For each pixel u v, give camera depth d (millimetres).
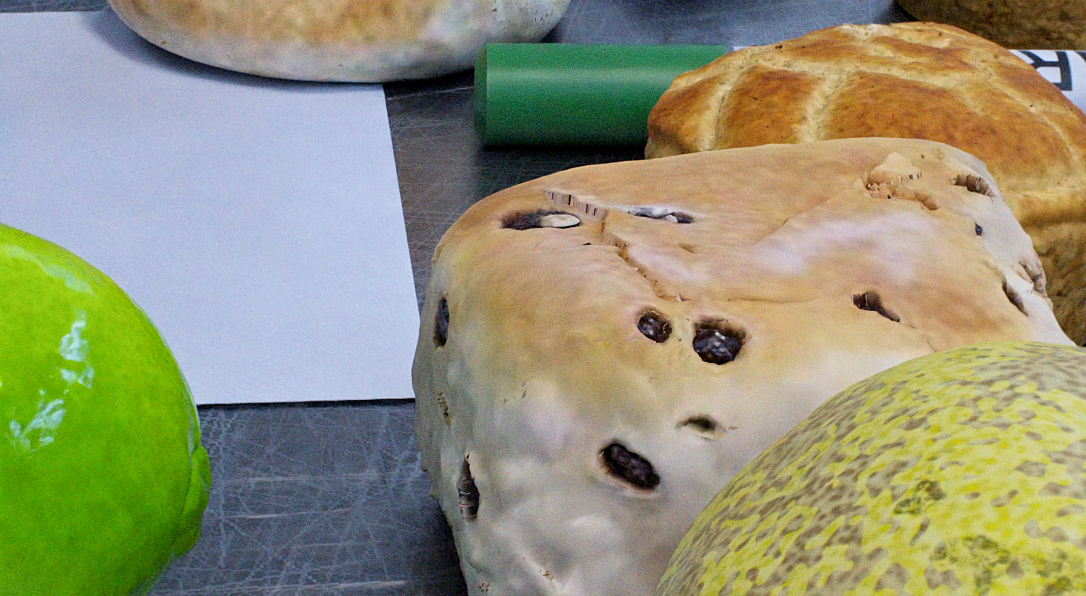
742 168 339
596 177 342
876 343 303
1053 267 390
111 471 299
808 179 338
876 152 349
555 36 528
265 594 340
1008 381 233
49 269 306
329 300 416
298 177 460
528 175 465
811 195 334
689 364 298
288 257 430
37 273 304
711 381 298
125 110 486
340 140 475
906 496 222
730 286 307
